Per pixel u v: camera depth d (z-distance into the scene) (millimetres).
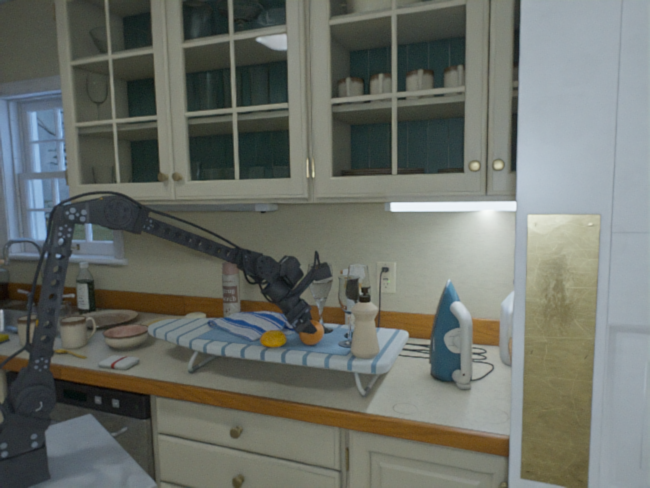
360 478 1194
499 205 1345
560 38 614
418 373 1380
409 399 1212
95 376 1442
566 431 661
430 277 1676
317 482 1241
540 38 622
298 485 1264
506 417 1107
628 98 594
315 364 1217
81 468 959
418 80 1373
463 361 1241
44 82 2227
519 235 657
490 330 1600
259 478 1308
